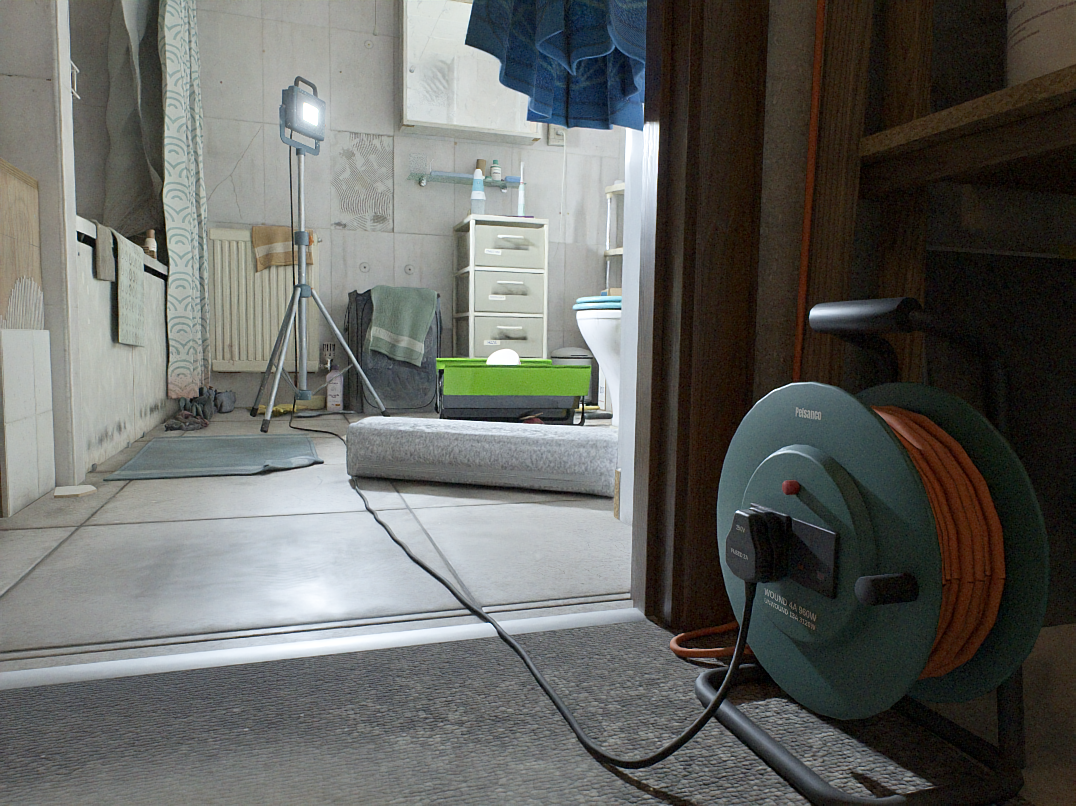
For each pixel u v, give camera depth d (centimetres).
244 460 181.3
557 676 68.1
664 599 81.0
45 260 144.3
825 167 74.2
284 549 107.6
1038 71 62.2
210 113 310.6
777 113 78.2
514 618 82.2
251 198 318.2
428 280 344.2
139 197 293.5
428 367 310.7
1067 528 83.9
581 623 80.5
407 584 93.0
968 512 48.6
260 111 316.4
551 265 361.6
